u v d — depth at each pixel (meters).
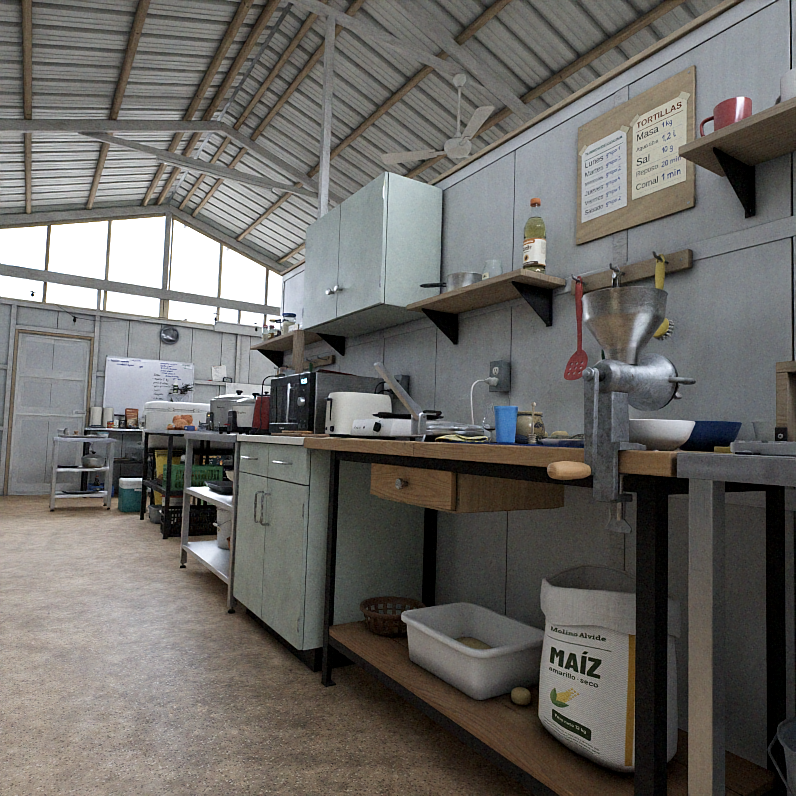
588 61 4.180
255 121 6.130
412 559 2.415
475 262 2.362
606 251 1.816
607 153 1.822
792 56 1.391
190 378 8.546
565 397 1.921
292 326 3.620
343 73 5.098
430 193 2.527
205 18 4.492
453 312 2.402
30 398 7.538
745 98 1.357
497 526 2.160
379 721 1.808
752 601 1.394
